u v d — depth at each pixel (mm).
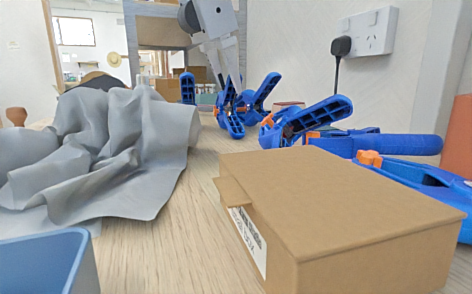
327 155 208
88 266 107
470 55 327
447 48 314
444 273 129
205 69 1298
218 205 218
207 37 369
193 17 363
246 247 156
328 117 292
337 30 499
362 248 104
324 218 117
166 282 137
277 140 297
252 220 140
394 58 422
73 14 5676
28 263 116
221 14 364
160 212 208
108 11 5904
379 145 313
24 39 2411
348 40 466
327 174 168
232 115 512
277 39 750
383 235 105
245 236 154
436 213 120
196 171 297
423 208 125
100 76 659
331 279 103
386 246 109
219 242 170
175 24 1099
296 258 93
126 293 131
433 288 129
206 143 419
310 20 606
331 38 549
